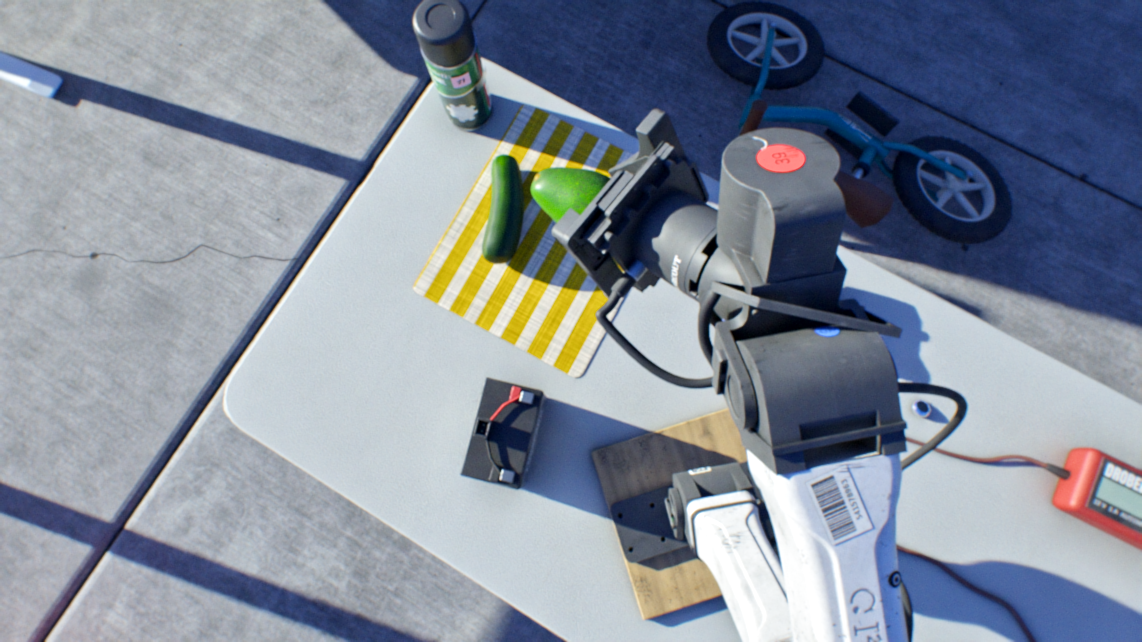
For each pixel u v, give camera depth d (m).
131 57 1.778
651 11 1.764
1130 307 1.565
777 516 0.352
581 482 0.799
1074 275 1.584
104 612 1.484
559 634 0.765
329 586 1.483
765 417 0.320
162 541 1.513
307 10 1.793
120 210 1.686
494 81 0.914
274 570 1.493
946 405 0.806
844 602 0.324
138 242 1.667
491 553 0.785
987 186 1.582
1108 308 1.565
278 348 0.844
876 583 0.324
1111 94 1.679
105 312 1.631
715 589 0.760
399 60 1.754
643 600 0.759
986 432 0.798
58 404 1.586
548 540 0.786
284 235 1.660
